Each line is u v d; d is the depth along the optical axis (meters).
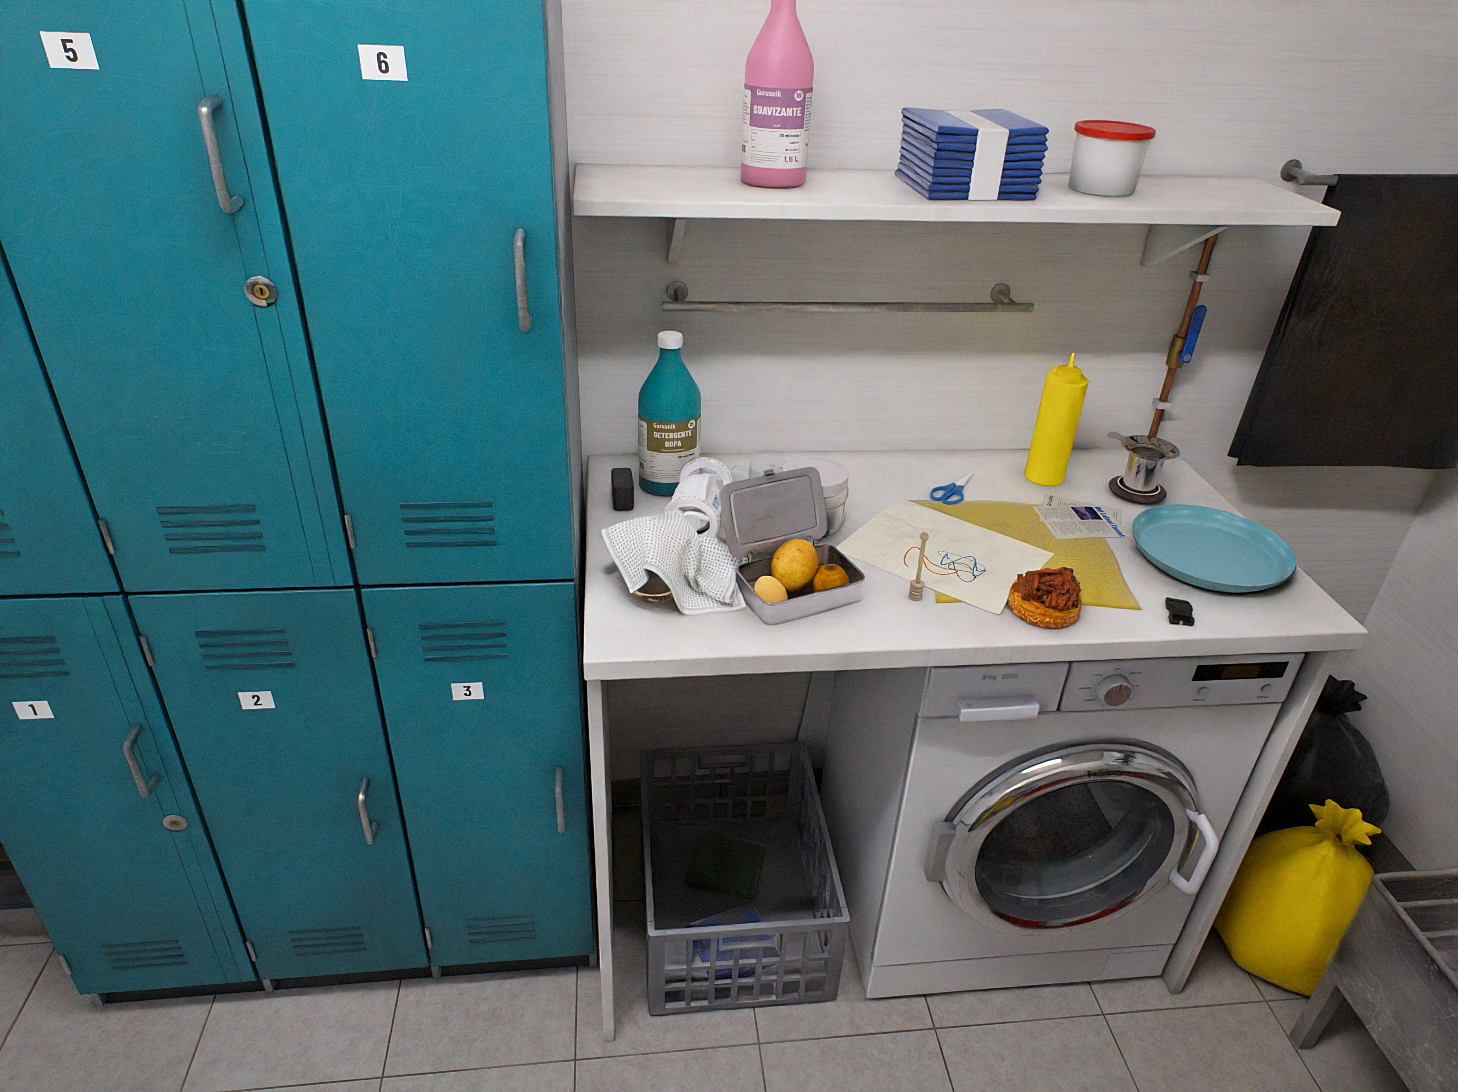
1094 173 1.469
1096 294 1.741
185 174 1.064
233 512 1.282
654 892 2.070
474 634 1.428
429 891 1.709
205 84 1.021
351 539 1.316
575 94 1.473
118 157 1.048
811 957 1.810
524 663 1.469
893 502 1.685
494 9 1.014
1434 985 1.521
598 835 1.512
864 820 1.858
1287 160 1.653
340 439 1.245
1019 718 1.482
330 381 1.204
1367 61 1.582
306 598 1.365
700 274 1.640
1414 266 1.685
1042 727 1.540
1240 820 1.702
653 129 1.512
